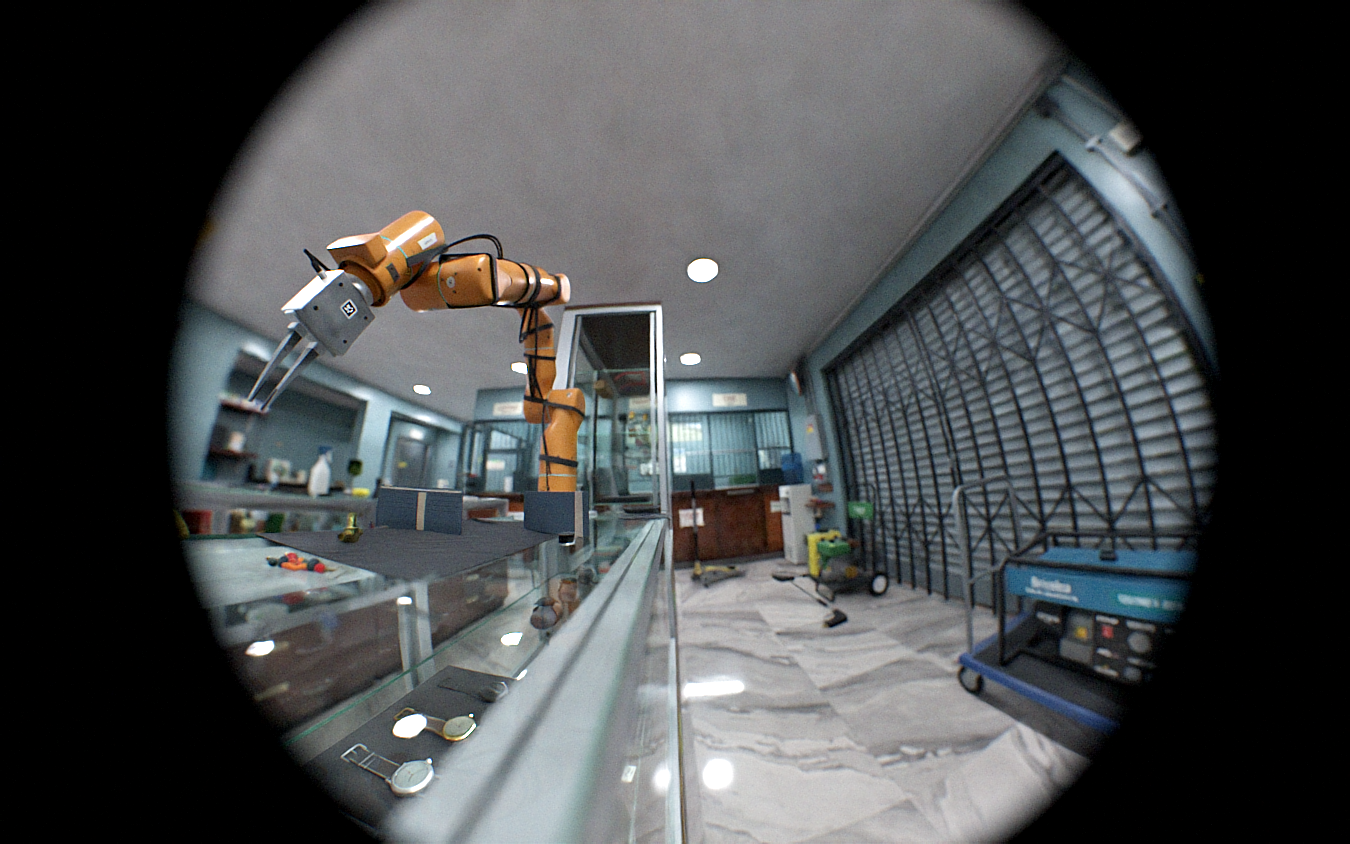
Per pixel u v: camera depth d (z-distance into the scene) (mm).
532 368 773
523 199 1145
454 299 385
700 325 2585
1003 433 1100
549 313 2172
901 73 571
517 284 512
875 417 2279
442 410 4284
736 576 2661
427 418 3969
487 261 384
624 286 1975
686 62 645
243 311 890
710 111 845
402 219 287
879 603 1524
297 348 1609
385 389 3025
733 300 2232
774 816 353
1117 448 507
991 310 1109
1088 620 322
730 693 929
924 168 965
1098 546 499
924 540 1527
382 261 255
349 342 238
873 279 1884
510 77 581
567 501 420
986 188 823
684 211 1380
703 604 2001
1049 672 349
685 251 1687
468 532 360
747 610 1816
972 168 853
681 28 522
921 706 597
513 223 1275
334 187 644
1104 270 446
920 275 1427
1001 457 1023
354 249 214
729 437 5562
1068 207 549
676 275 1909
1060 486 756
